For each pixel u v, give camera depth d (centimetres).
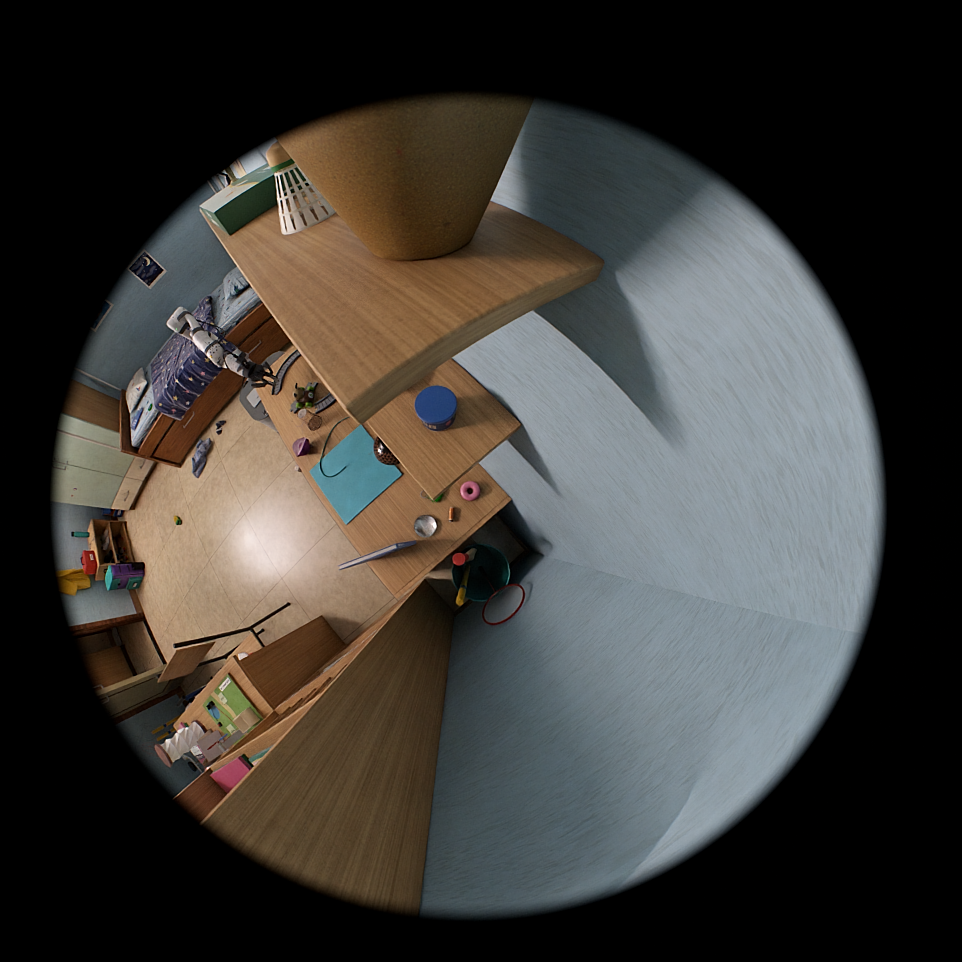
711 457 15.6
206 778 22.0
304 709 29.9
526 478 59.3
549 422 34.3
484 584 122.5
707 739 12.1
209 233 68.7
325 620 134.7
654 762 14.2
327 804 15.2
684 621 27.1
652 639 29.6
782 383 7.3
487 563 141.0
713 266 6.5
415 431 40.6
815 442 6.8
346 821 14.5
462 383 41.8
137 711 63.6
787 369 6.5
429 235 8.7
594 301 14.9
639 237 8.4
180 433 126.4
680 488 21.0
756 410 9.9
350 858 10.1
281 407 88.2
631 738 18.8
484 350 33.1
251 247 11.6
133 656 117.0
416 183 5.4
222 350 63.8
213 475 144.5
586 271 11.3
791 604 12.6
